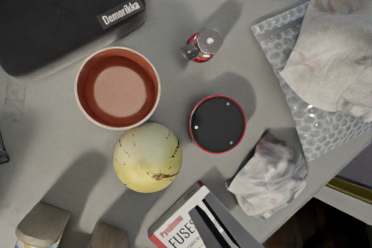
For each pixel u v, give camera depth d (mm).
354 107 356
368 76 313
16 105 351
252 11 396
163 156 290
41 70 327
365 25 283
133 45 371
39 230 296
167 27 377
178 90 383
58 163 362
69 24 319
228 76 394
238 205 405
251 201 377
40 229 298
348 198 540
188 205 366
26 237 279
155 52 376
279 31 382
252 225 410
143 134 300
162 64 378
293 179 364
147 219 384
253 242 128
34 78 341
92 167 369
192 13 382
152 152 284
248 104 401
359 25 285
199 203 369
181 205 367
